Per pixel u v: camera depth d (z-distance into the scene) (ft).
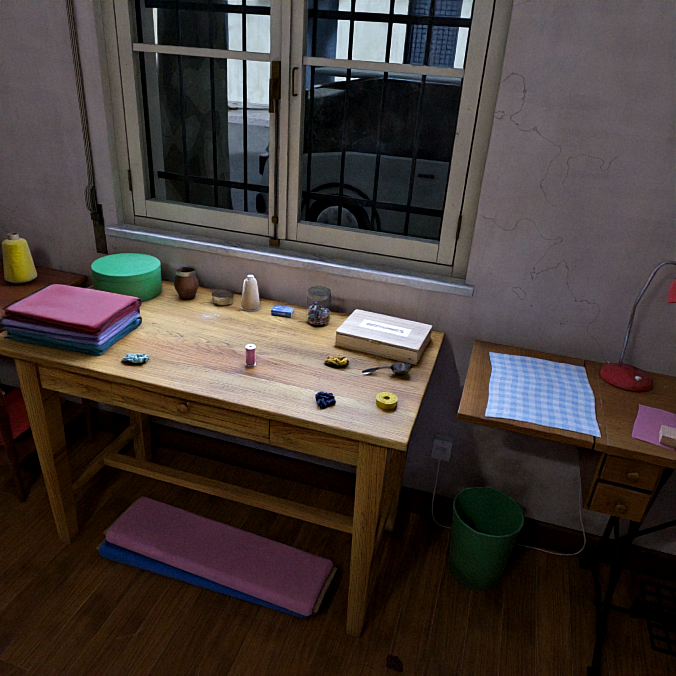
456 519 5.971
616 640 5.747
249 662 5.317
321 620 5.743
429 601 6.014
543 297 5.593
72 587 5.902
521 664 5.462
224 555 5.981
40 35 6.006
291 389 4.788
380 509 4.930
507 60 4.853
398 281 5.844
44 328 5.079
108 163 6.401
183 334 5.523
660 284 5.231
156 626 5.577
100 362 4.981
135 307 5.506
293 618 5.744
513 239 5.449
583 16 4.573
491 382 5.081
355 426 4.388
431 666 5.390
